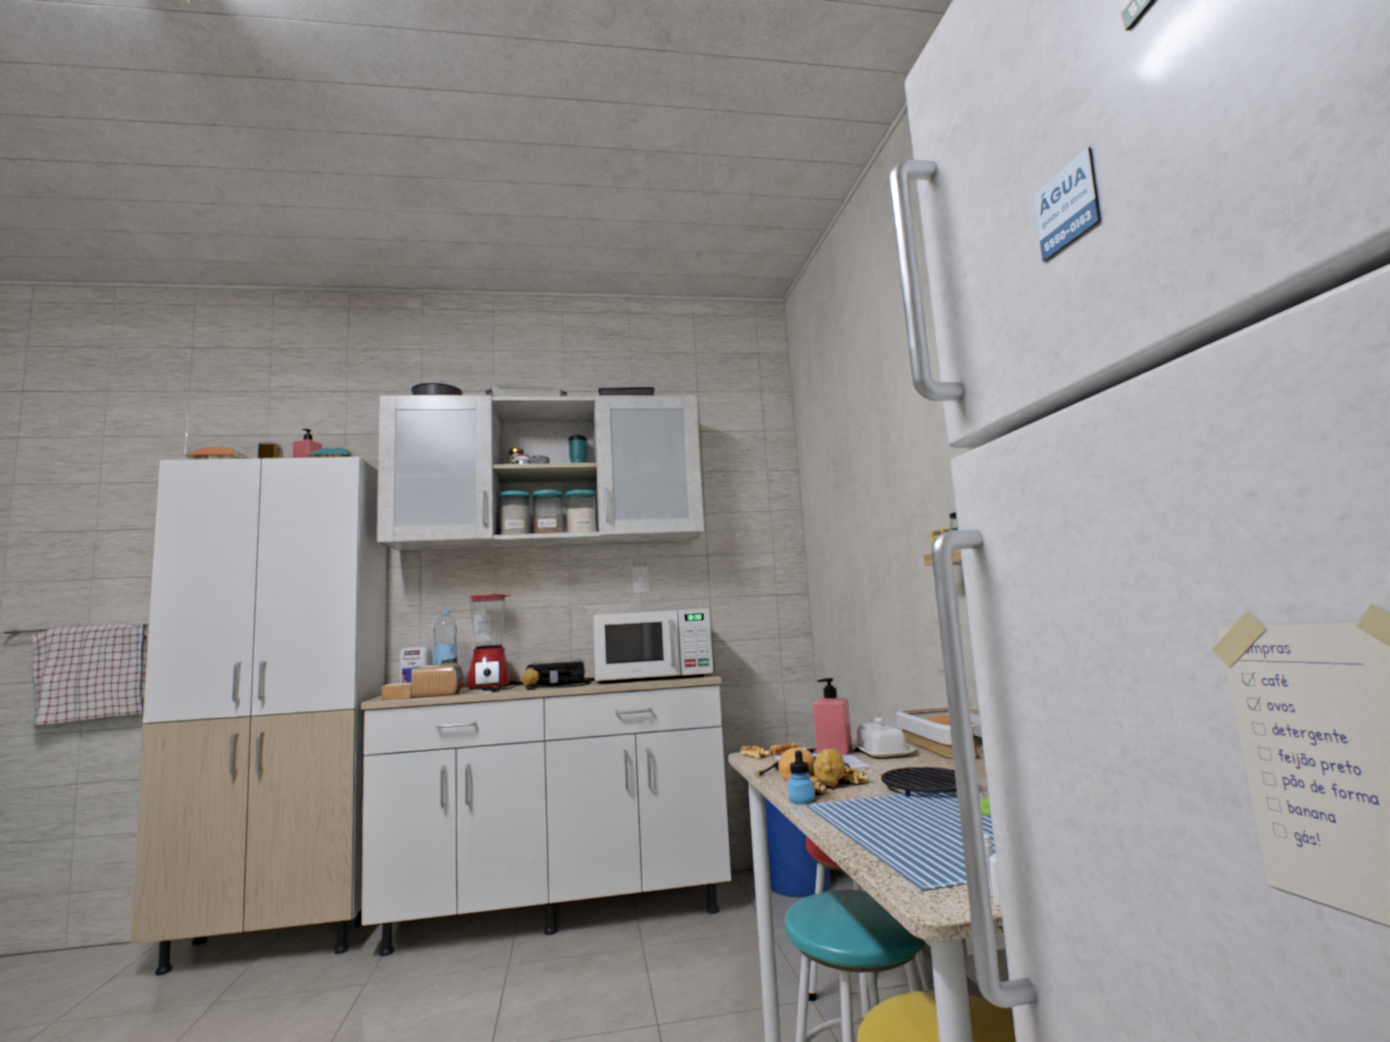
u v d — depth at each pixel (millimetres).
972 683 1816
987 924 574
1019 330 571
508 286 3044
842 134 2183
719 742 2495
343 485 2479
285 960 2264
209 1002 2017
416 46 1762
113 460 2707
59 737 2523
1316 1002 348
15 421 2670
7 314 2728
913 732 1650
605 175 2322
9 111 1884
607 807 2394
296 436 2839
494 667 2603
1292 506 355
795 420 3211
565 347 3096
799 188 2452
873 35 1807
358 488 2487
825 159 2301
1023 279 563
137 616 2632
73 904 2446
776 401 3225
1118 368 474
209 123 1980
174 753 2251
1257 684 376
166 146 2060
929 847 954
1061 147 514
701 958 2138
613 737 2436
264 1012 1950
